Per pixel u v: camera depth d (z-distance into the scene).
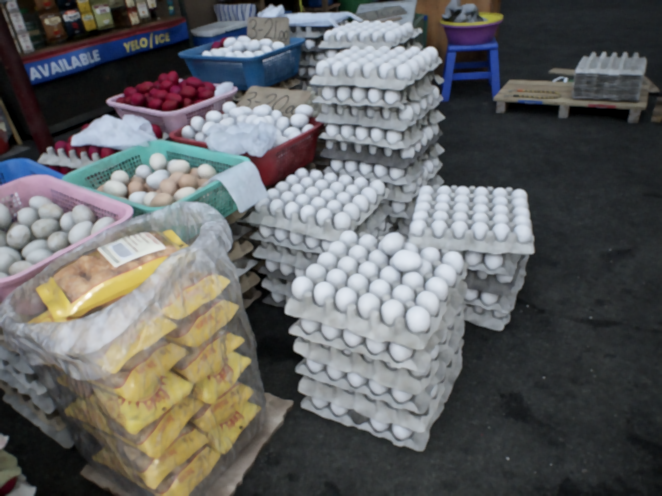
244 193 1.217
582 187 1.949
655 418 1.063
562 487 0.955
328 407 1.125
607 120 2.513
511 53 3.851
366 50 1.542
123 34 3.325
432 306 0.930
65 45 3.080
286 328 1.409
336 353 1.028
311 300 0.992
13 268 1.031
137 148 1.454
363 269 1.034
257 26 2.112
